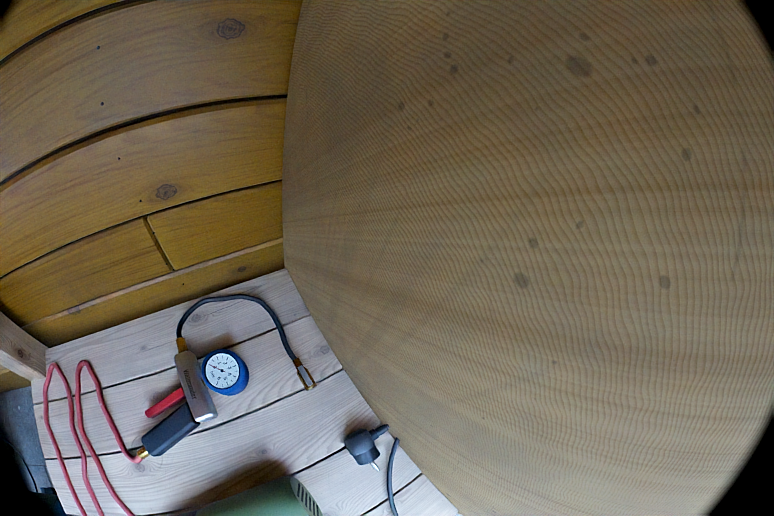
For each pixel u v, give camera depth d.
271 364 0.313
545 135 0.066
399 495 0.211
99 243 0.186
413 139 0.115
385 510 0.191
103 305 0.232
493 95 0.076
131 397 0.184
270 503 0.132
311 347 0.350
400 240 0.146
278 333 0.350
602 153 0.052
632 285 0.051
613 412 0.054
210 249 0.336
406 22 0.091
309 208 0.253
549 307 0.080
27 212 0.076
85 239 0.169
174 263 0.302
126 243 0.221
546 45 0.053
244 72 0.198
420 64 0.096
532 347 0.089
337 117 0.163
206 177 0.256
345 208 0.189
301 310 0.389
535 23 0.051
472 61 0.077
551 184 0.070
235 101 0.222
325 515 0.171
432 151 0.108
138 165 0.182
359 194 0.168
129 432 0.145
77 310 0.189
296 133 0.231
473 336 0.117
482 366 0.116
